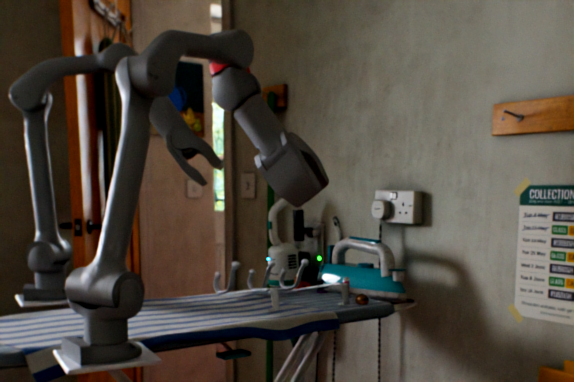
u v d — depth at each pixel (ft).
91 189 8.353
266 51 7.701
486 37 5.465
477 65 5.545
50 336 4.242
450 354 5.971
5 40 9.817
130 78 3.714
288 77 7.431
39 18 10.049
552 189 5.107
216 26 12.537
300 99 7.301
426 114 5.980
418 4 5.971
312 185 4.257
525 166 5.271
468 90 5.626
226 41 4.174
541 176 5.174
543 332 5.258
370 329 6.727
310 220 7.323
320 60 7.006
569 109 4.909
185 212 11.721
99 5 8.640
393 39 6.219
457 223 5.803
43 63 5.219
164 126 5.192
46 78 5.213
